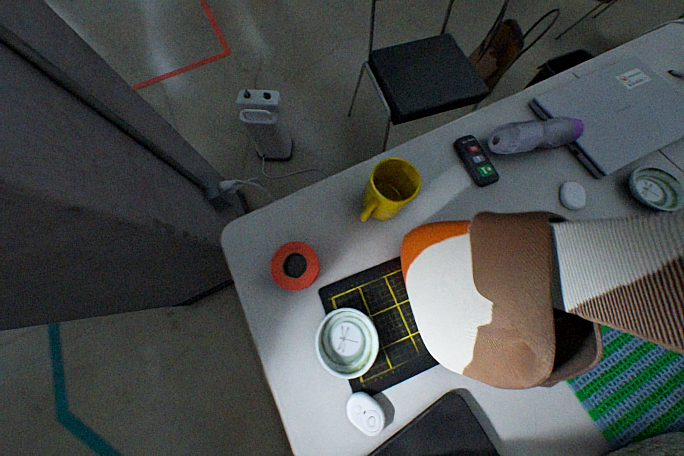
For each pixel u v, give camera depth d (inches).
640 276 4.13
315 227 15.38
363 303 13.77
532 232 5.88
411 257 12.35
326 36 62.99
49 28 13.83
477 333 8.38
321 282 14.25
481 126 18.07
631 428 11.85
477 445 11.39
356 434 11.83
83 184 11.02
